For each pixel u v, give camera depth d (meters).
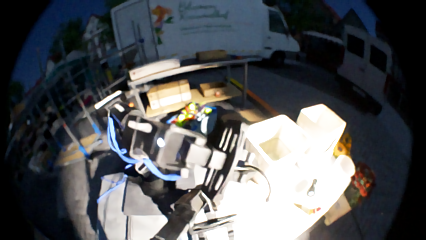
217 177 0.213
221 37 2.945
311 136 0.490
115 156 1.463
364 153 0.905
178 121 1.345
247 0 2.202
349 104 1.979
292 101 2.092
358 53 1.145
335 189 0.404
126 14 1.716
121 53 2.398
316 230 0.583
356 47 1.105
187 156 0.177
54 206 0.680
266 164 0.404
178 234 0.184
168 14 2.180
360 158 0.888
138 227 0.418
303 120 0.511
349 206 0.397
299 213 0.392
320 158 0.499
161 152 0.149
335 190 0.402
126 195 0.516
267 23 2.844
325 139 0.397
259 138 0.563
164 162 0.159
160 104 1.807
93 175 1.221
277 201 0.463
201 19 2.484
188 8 2.190
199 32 2.728
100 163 1.379
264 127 0.531
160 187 0.534
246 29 2.877
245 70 1.607
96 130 1.562
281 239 0.332
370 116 1.499
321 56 5.512
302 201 0.428
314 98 2.175
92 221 0.752
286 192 0.485
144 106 2.469
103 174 1.240
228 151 0.212
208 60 1.567
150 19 2.005
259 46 3.314
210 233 0.406
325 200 0.388
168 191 0.527
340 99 2.167
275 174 0.474
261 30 2.942
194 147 0.177
